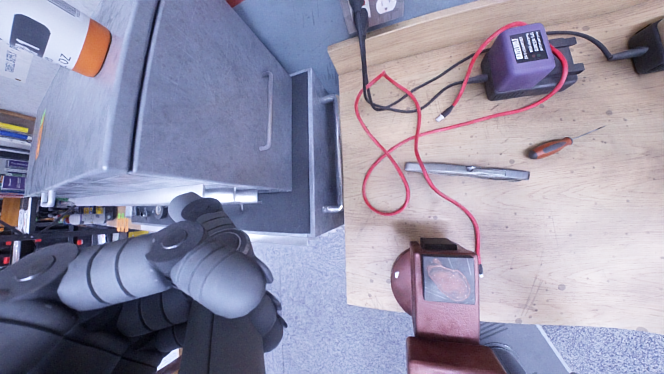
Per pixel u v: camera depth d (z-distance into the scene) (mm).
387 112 436
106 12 208
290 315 1474
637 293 240
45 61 366
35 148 410
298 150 455
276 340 108
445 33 358
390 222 413
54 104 317
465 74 377
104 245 70
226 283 64
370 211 432
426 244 291
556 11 287
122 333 77
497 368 187
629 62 266
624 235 254
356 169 454
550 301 288
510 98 337
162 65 189
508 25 271
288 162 440
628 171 258
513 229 324
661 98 247
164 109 192
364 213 437
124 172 157
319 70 500
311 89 462
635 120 259
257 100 345
